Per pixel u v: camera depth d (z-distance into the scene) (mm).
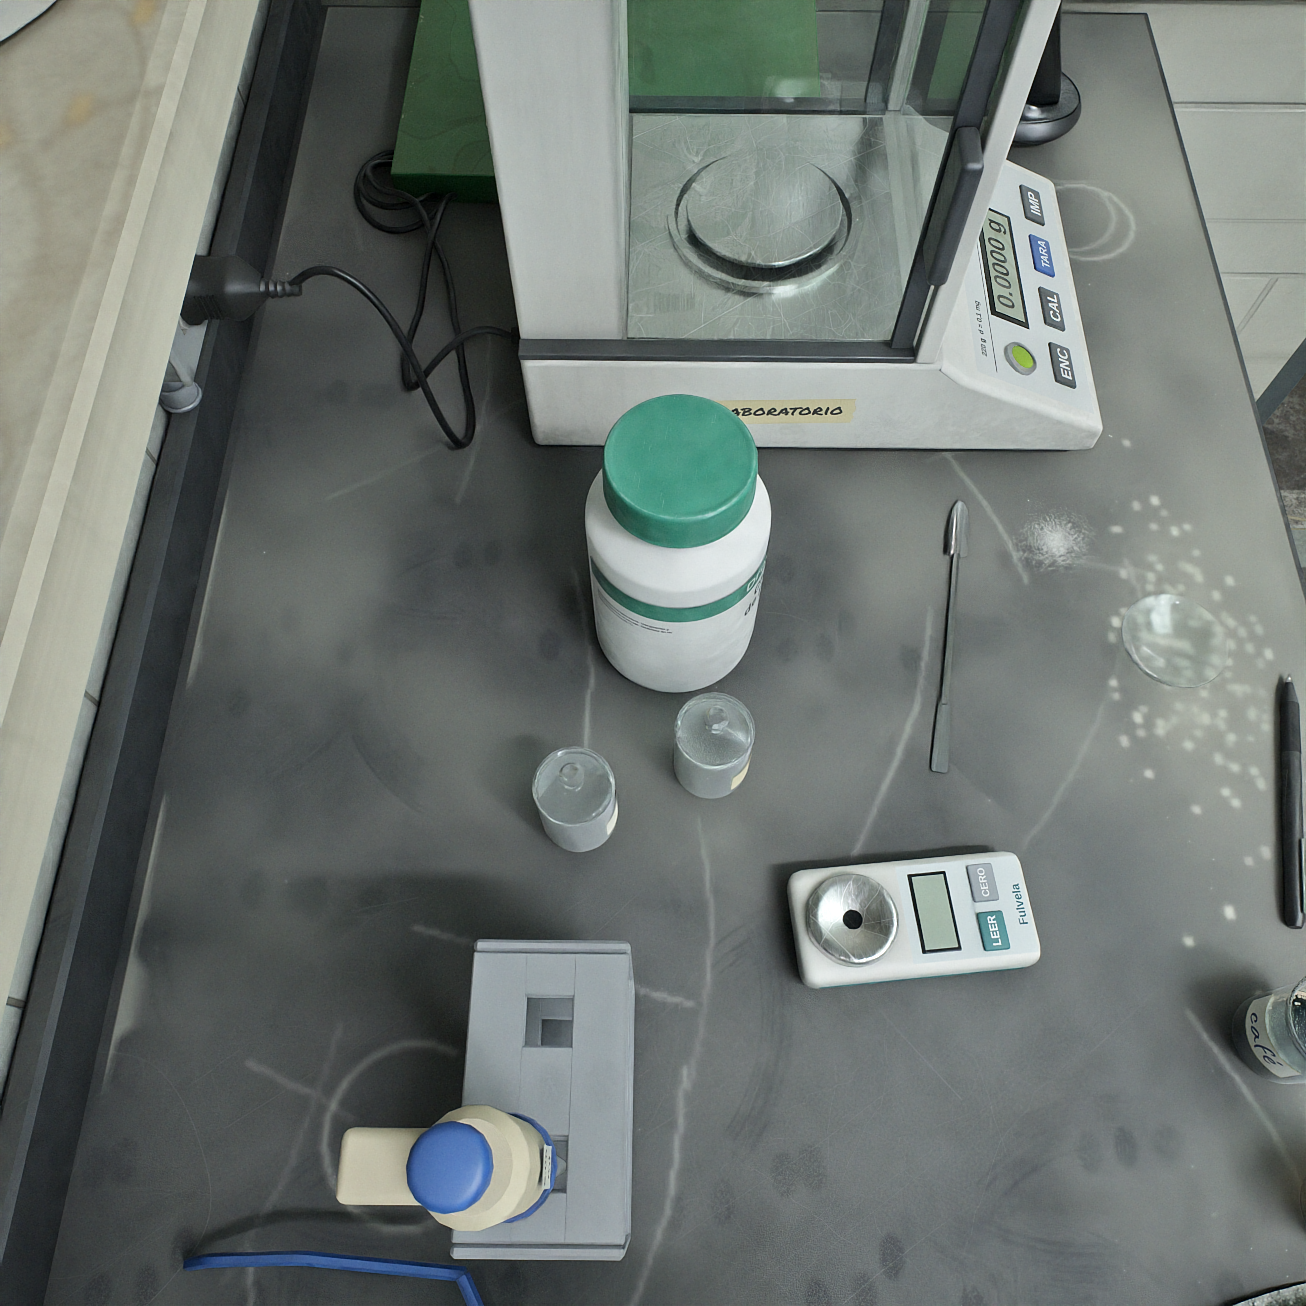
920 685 622
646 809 591
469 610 642
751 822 588
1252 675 626
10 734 153
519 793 594
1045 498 676
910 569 655
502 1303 492
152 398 195
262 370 716
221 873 575
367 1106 527
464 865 577
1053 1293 495
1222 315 740
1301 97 964
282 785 595
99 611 177
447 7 835
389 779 597
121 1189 511
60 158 195
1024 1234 505
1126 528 667
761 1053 538
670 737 608
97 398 176
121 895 557
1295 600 646
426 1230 504
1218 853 581
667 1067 535
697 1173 515
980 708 616
